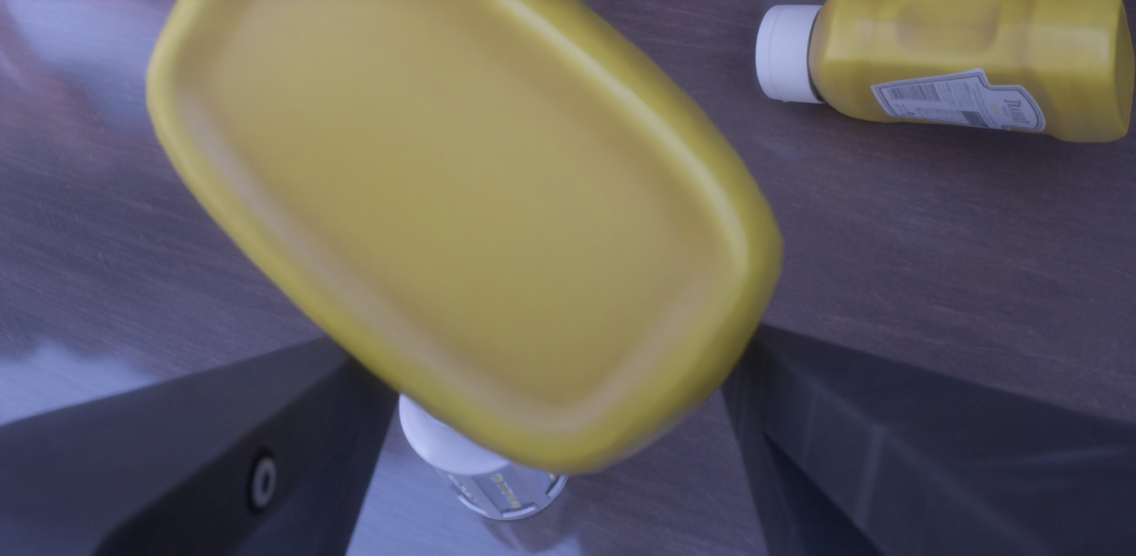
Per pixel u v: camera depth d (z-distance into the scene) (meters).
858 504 0.068
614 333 0.087
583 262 0.088
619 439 0.085
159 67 0.105
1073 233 0.318
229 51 0.104
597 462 0.087
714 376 0.086
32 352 0.490
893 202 0.360
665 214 0.086
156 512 0.063
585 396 0.087
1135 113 0.330
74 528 0.058
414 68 0.096
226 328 0.455
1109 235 0.311
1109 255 0.307
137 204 0.520
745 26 0.437
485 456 0.296
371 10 0.098
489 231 0.092
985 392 0.068
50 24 0.638
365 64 0.098
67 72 0.604
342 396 0.101
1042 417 0.060
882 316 0.337
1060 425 0.058
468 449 0.297
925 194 0.356
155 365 0.458
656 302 0.086
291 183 0.100
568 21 0.092
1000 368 0.305
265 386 0.092
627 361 0.086
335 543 0.100
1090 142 0.333
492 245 0.092
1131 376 0.280
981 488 0.051
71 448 0.073
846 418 0.072
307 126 0.100
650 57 0.449
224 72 0.104
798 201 0.379
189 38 0.104
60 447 0.073
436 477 0.375
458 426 0.091
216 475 0.072
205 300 0.469
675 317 0.085
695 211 0.085
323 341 0.111
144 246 0.502
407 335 0.094
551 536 0.344
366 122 0.097
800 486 0.087
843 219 0.366
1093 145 0.332
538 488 0.329
